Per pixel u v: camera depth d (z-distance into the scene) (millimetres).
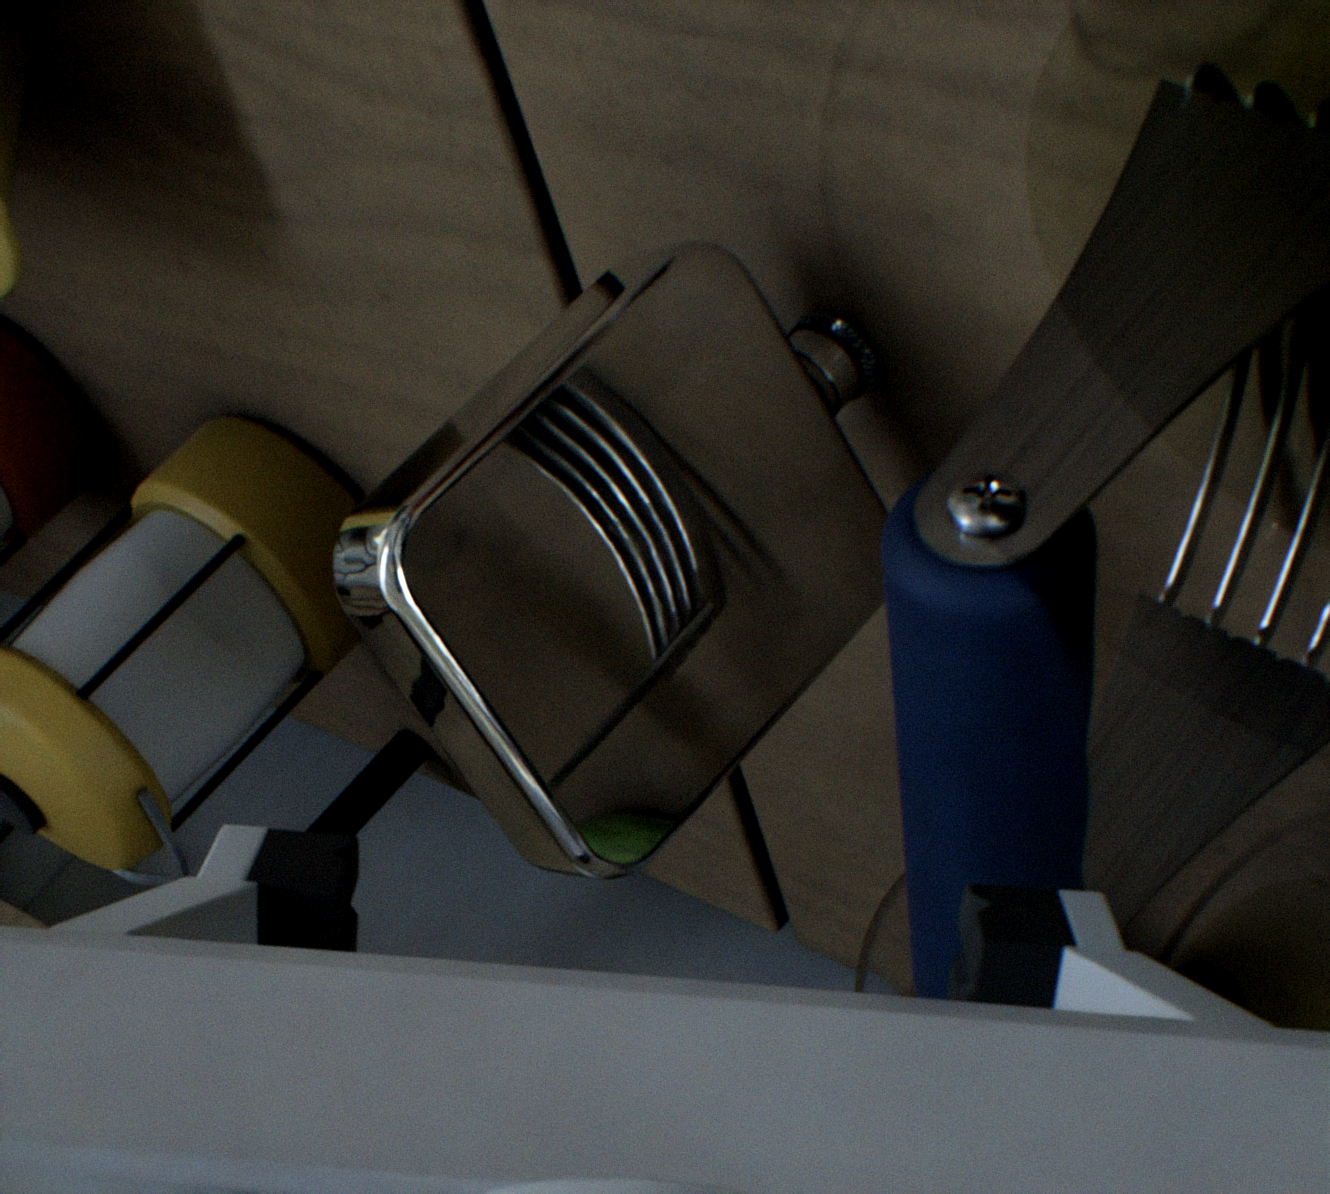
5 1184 167
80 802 647
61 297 703
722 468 443
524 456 419
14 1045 180
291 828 905
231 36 530
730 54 423
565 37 451
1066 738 309
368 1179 166
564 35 451
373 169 535
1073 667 298
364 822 774
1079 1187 166
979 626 286
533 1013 187
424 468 417
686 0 420
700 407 438
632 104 454
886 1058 182
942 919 347
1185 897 539
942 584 285
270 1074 177
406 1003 188
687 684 446
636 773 443
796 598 458
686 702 447
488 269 536
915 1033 186
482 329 558
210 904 225
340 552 421
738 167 448
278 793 920
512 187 504
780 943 789
